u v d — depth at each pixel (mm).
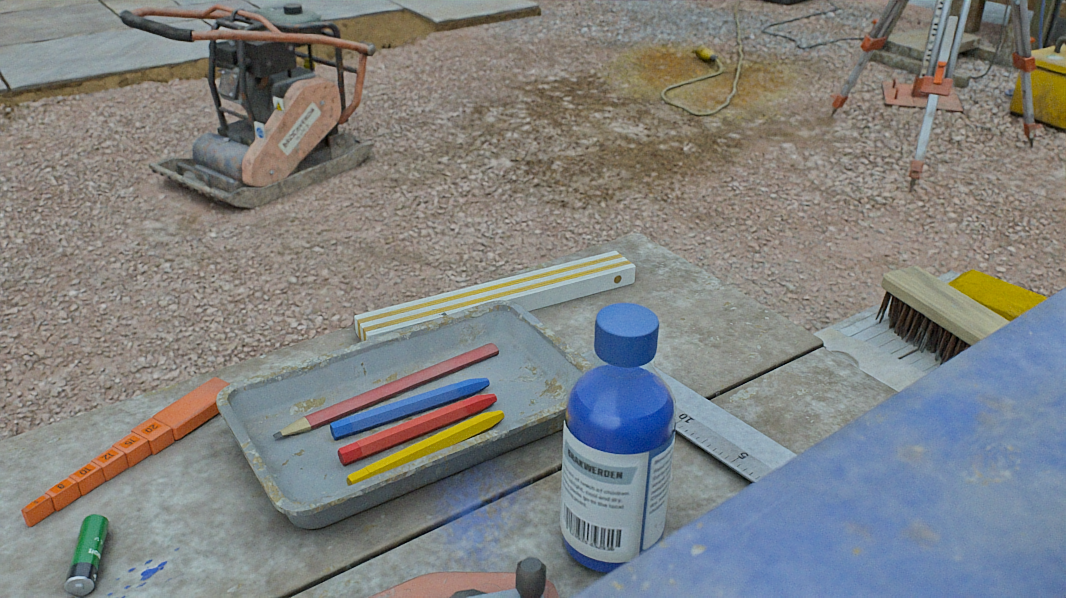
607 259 796
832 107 3561
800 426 630
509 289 750
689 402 643
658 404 473
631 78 3822
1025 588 266
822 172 3012
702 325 738
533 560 441
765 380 675
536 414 589
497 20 4534
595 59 4045
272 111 2814
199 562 518
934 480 305
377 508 557
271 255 2470
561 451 604
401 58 3994
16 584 503
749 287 2371
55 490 548
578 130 3286
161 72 3699
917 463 312
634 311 466
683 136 3264
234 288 2325
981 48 4122
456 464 572
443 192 2838
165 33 2412
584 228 2641
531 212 2725
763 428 628
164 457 593
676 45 4254
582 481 485
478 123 3337
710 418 627
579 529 503
